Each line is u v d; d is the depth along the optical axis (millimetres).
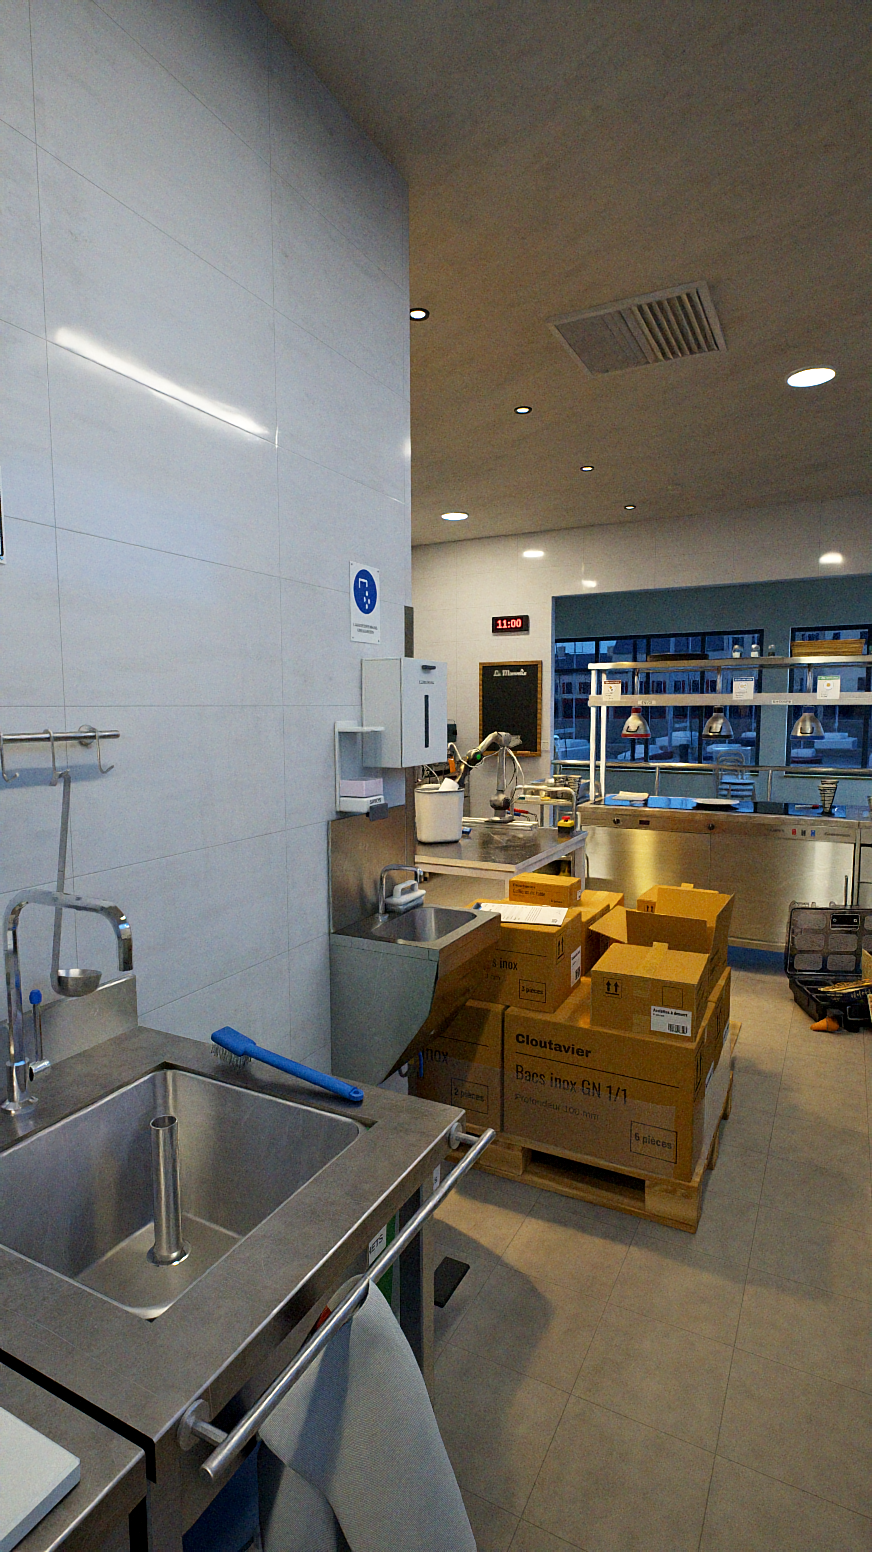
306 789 1983
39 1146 1120
